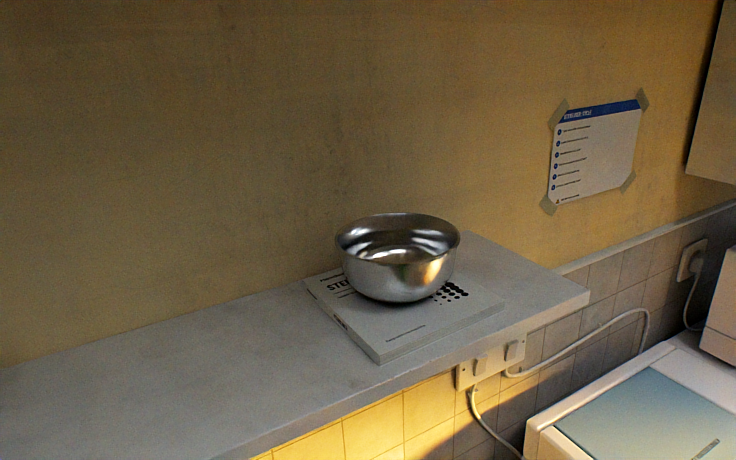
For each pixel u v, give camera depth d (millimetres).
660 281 995
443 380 729
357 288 448
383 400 674
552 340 852
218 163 454
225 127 447
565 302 481
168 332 457
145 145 417
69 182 396
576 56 654
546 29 610
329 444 648
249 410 359
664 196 903
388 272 418
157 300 468
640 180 841
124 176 416
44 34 356
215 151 449
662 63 760
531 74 622
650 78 757
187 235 462
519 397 860
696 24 773
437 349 417
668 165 873
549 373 886
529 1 580
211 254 481
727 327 931
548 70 636
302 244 532
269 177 485
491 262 564
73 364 417
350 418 652
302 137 489
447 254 427
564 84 660
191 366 409
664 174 877
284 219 510
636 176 830
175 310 481
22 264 399
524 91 626
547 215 738
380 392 384
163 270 462
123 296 450
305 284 512
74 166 394
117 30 378
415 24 512
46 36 357
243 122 453
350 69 491
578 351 914
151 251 450
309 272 549
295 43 453
